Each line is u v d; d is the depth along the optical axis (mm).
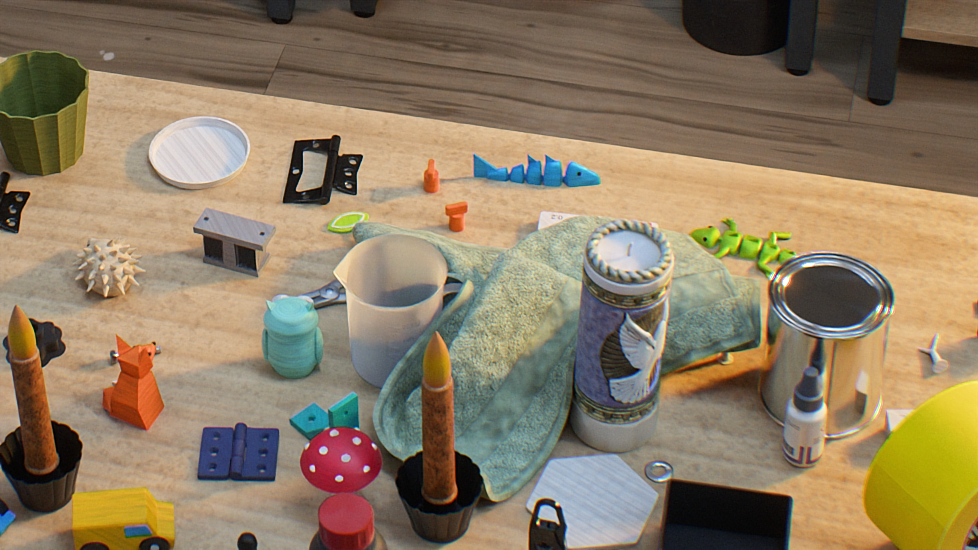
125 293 1953
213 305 1935
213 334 1911
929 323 1866
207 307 1934
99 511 1734
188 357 1894
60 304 1948
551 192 2008
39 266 1984
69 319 1935
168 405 1856
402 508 1763
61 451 1804
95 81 2161
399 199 2015
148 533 1730
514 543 1731
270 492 1783
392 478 1785
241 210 2018
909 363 1836
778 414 1795
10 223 2026
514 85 3515
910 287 1897
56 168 2066
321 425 1823
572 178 2007
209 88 2142
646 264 1699
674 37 3573
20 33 3689
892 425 1764
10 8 3739
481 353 1788
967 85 3445
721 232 1958
